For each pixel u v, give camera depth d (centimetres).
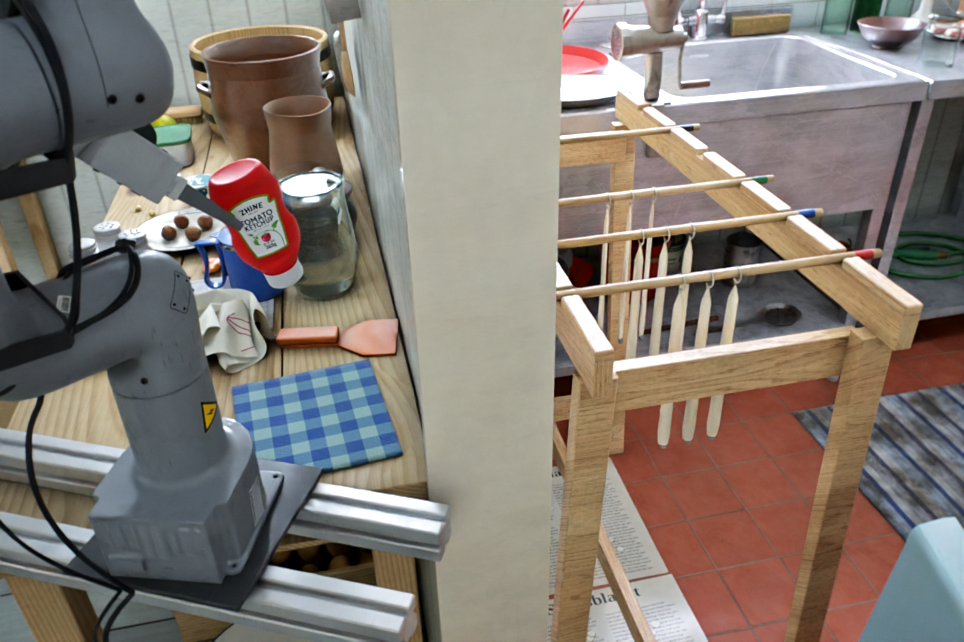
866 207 199.9
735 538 181.8
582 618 107.1
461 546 85.8
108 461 86.0
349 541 78.8
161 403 65.2
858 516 186.4
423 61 58.9
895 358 240.5
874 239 207.7
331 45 212.0
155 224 143.6
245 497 71.9
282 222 90.6
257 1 202.7
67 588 88.9
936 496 190.4
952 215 279.4
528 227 67.8
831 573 114.2
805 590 115.3
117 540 68.1
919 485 193.7
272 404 98.9
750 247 232.3
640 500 192.8
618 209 170.6
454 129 62.1
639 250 106.4
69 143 48.0
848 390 96.5
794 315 223.6
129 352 61.6
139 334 61.1
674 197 186.5
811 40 221.4
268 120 138.7
